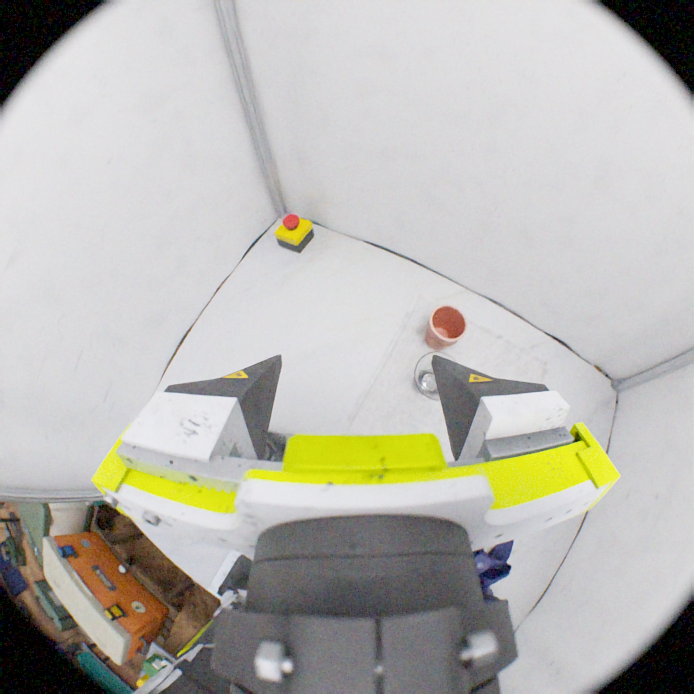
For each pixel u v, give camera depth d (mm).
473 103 229
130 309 394
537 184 281
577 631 147
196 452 64
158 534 410
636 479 286
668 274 202
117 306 360
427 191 423
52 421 256
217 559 401
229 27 168
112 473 58
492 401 84
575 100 132
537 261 409
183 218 412
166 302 476
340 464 50
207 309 596
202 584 372
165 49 137
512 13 72
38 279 181
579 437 79
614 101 92
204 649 112
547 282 432
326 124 368
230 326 578
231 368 545
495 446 78
